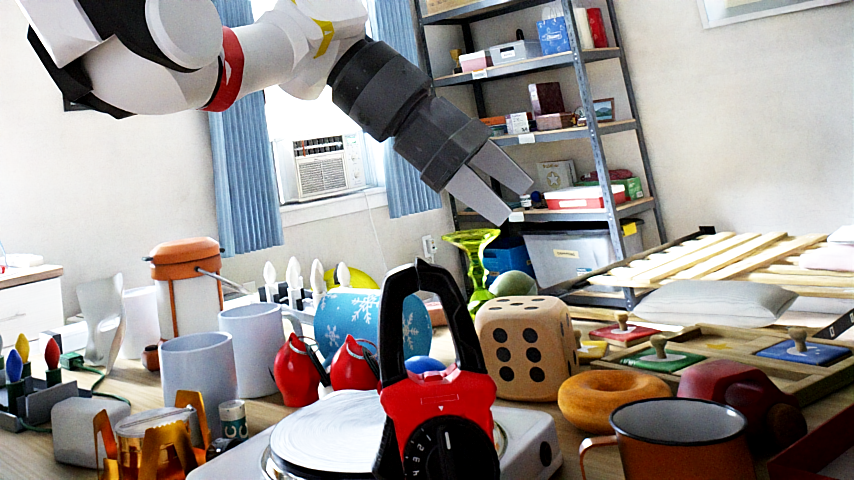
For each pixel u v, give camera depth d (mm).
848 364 749
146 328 1233
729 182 3742
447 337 1099
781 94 3567
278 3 791
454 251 4489
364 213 4160
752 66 3664
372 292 1001
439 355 1018
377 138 801
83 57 656
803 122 3497
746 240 3353
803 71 3497
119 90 648
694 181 3871
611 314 2531
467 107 4851
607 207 3739
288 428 670
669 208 3969
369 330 951
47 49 620
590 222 4105
